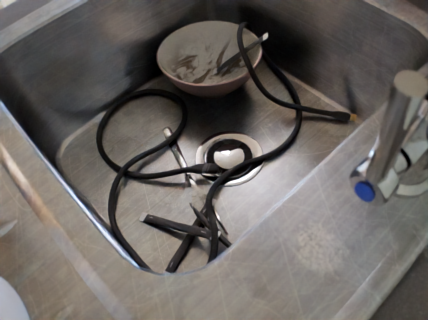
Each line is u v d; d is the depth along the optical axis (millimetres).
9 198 289
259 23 564
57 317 238
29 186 287
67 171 506
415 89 142
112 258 255
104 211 473
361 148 297
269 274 247
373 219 265
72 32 442
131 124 545
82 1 427
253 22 572
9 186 295
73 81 487
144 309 237
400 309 234
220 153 509
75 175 502
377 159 190
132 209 473
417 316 231
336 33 474
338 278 244
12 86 418
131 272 250
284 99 561
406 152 217
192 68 581
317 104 555
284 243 258
